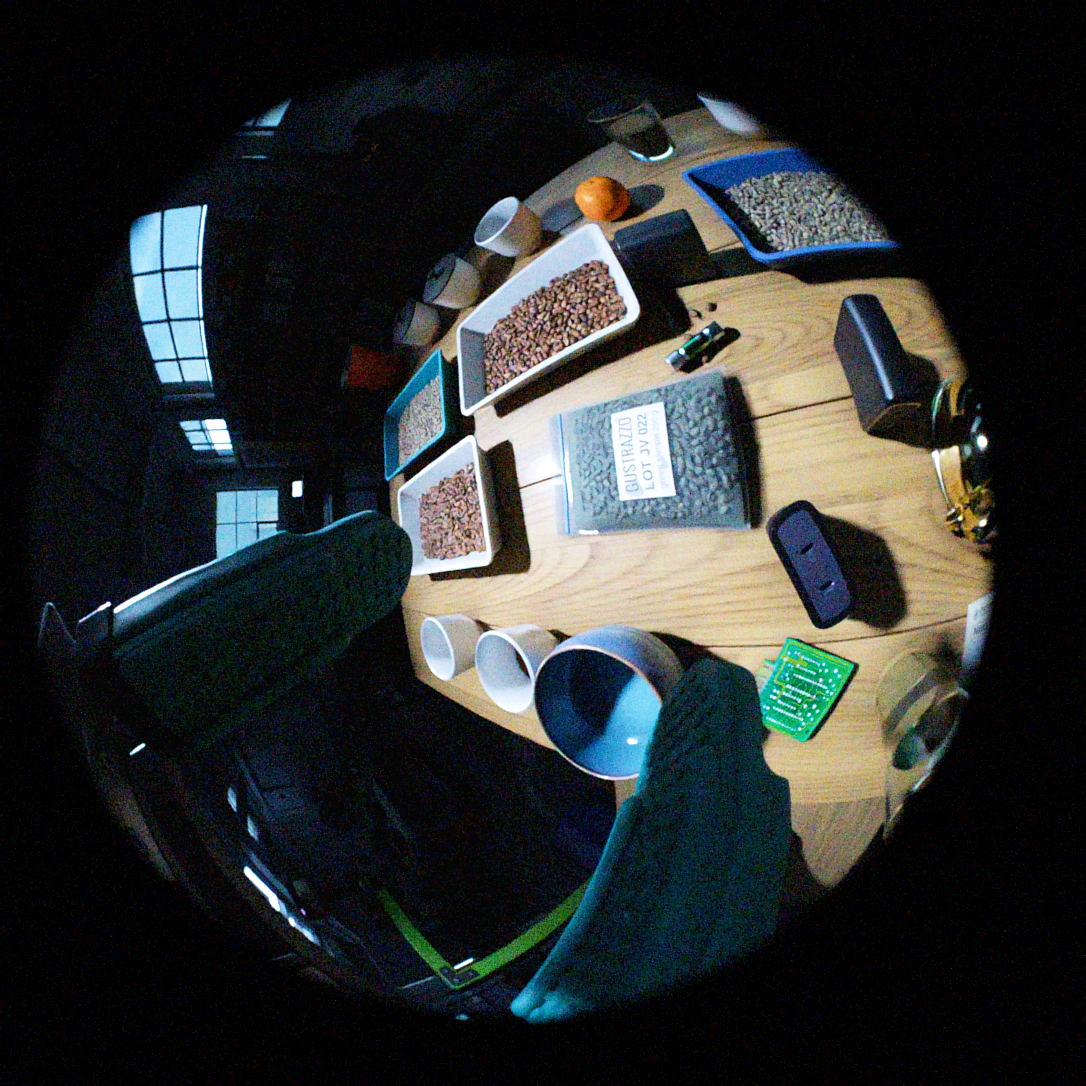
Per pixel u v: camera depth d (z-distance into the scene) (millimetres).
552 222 244
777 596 146
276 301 1190
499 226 262
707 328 149
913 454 55
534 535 313
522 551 327
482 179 921
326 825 3213
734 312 140
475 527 370
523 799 1747
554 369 276
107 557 1157
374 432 3487
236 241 573
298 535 53
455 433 413
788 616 138
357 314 1640
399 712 3616
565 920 174
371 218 1059
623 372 222
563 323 249
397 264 1288
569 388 265
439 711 2598
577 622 277
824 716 102
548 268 238
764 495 151
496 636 289
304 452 3667
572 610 281
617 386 228
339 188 619
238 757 3193
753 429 152
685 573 199
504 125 367
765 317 122
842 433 101
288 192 552
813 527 91
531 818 1690
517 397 318
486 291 348
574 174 197
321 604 54
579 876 1295
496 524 339
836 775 75
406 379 547
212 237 520
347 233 885
